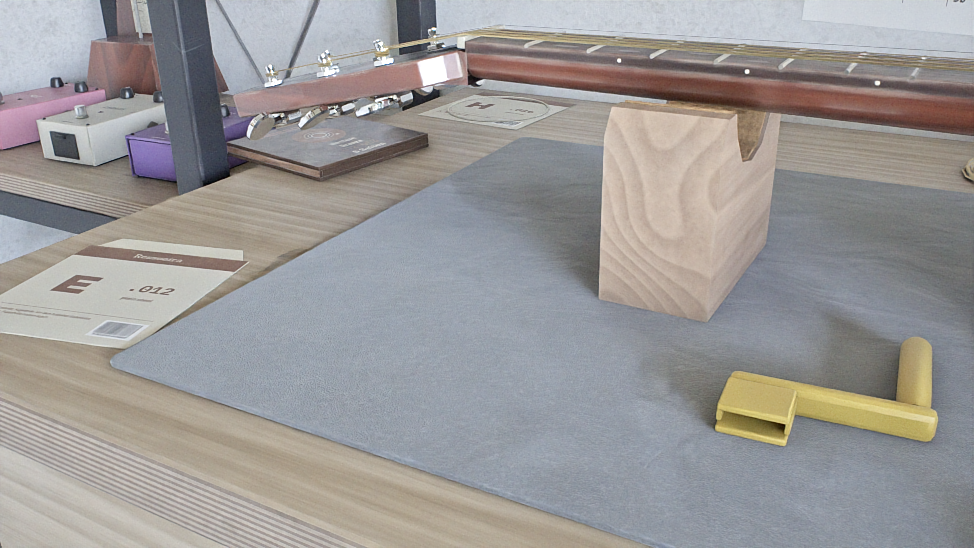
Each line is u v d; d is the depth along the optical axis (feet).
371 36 3.154
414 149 2.289
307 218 1.851
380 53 1.583
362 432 1.116
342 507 0.999
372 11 3.114
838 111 1.266
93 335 1.384
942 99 1.183
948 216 1.771
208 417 1.171
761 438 1.079
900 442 1.077
